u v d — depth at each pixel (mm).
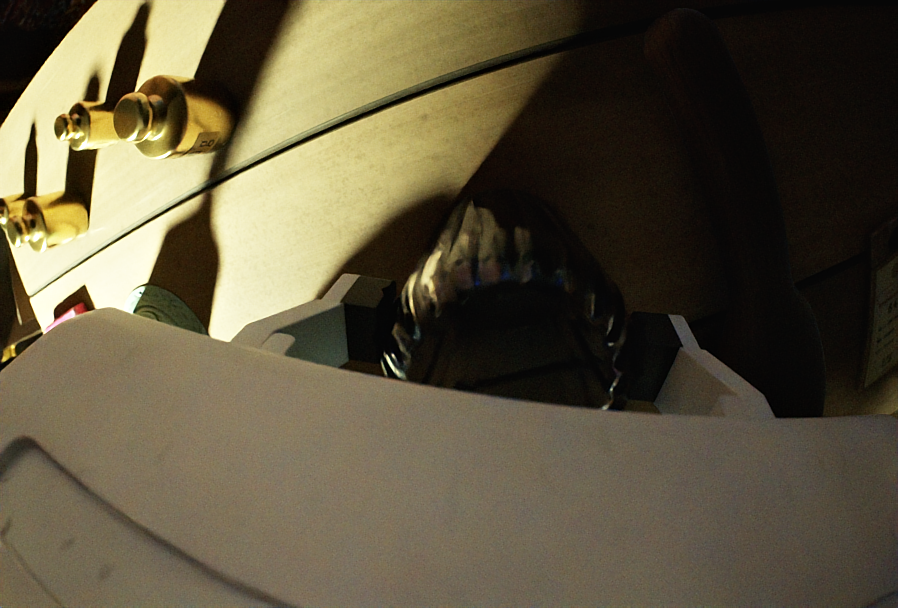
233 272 212
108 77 199
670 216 144
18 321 582
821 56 90
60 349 65
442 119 160
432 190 171
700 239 142
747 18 102
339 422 52
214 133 171
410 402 55
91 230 239
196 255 216
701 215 139
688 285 149
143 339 69
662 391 78
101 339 69
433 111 160
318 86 169
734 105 81
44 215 199
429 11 147
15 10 541
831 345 125
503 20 140
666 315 84
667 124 133
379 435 50
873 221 99
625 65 131
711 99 84
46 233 202
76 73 205
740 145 85
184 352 66
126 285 243
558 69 140
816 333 97
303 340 92
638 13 121
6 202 228
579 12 130
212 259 214
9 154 252
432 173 169
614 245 155
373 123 169
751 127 82
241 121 184
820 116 101
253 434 50
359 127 171
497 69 148
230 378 60
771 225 88
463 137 160
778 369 103
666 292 153
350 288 103
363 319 98
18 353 2091
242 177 193
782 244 89
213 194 201
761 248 92
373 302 97
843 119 94
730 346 113
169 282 229
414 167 170
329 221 188
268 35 167
